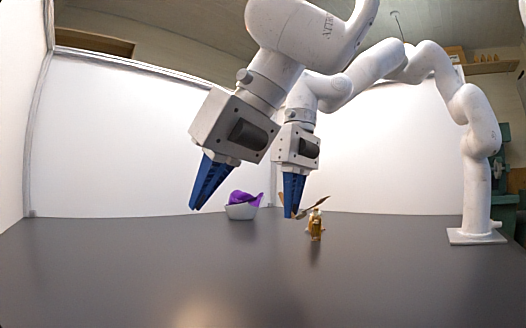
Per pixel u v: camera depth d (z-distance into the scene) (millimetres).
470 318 128
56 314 127
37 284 160
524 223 846
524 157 1037
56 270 227
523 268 148
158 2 1302
